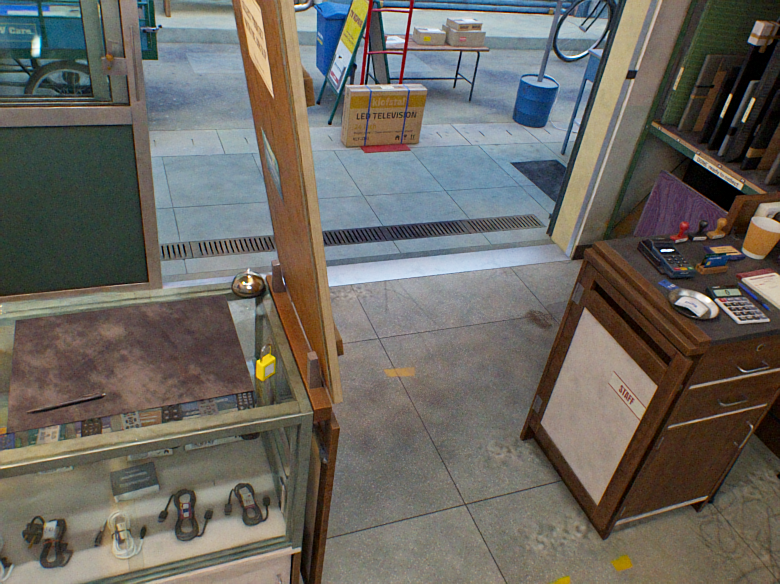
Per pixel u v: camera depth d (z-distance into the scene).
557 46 6.882
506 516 2.320
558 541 2.264
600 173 3.474
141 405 1.325
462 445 2.559
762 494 2.548
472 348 3.038
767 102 2.791
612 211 3.658
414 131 4.763
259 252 3.454
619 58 3.252
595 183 3.519
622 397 2.031
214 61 5.724
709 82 3.085
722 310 1.874
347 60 4.757
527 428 2.576
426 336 3.066
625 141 3.386
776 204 2.218
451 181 4.409
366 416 2.618
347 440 2.507
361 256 3.541
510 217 4.104
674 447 2.060
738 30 2.997
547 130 5.387
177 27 5.932
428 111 5.399
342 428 2.552
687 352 1.755
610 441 2.109
